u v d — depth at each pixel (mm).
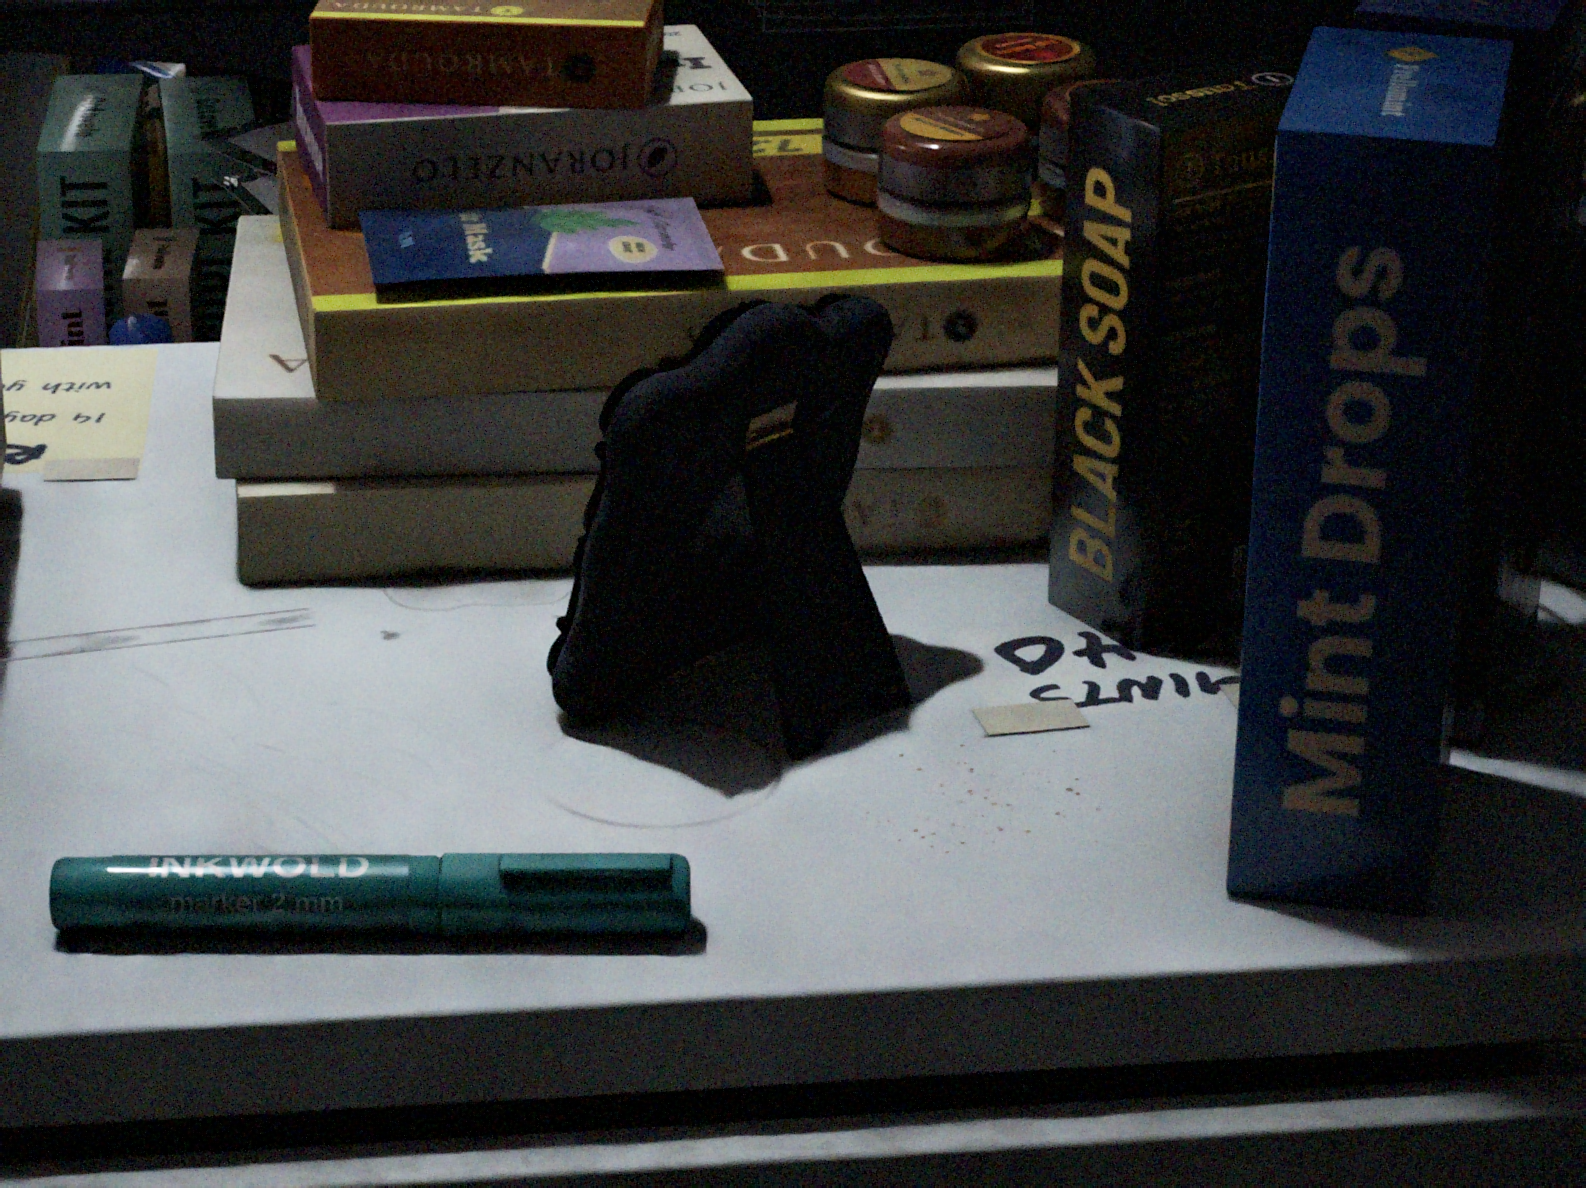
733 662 930
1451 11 836
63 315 2351
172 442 1051
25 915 813
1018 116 1033
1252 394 929
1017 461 979
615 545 867
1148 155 890
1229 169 899
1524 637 937
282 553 964
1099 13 2266
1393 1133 801
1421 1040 813
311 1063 781
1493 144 753
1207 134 892
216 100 2559
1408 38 817
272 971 794
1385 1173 805
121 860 802
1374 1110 804
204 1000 783
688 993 788
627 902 800
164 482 1025
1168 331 907
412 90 1000
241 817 854
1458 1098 809
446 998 785
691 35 1061
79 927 801
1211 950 807
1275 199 765
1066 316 930
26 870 831
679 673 924
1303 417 782
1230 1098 808
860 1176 788
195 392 1084
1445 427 776
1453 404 774
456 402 961
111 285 2497
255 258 1048
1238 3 2274
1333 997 806
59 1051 772
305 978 791
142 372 1097
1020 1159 792
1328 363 776
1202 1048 807
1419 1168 806
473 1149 786
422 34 994
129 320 2325
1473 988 810
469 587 967
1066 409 939
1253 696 808
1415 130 759
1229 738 897
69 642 935
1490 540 874
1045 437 977
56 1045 772
